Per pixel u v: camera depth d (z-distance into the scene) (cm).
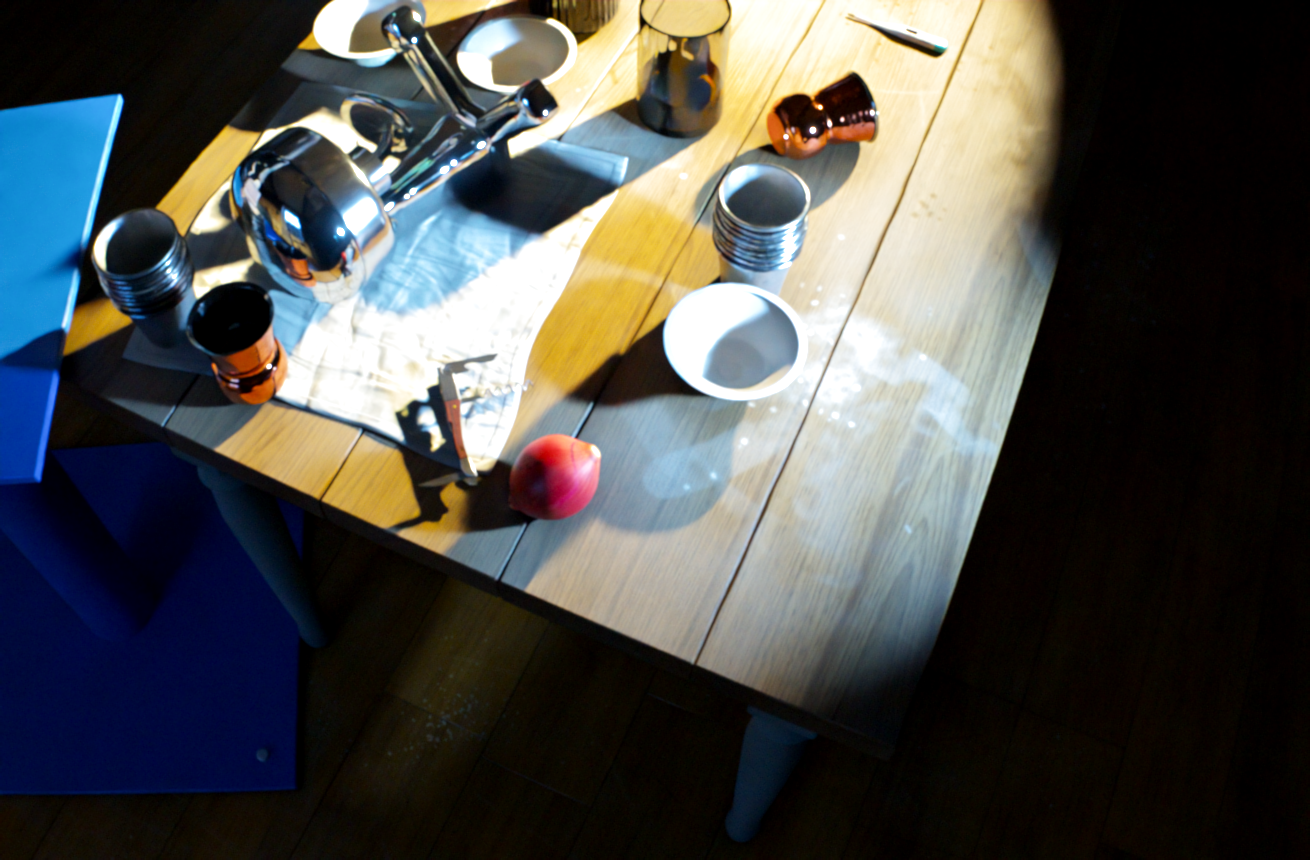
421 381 112.4
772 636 100.6
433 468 107.7
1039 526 197.6
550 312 117.1
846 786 174.0
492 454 108.5
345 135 128.8
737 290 113.2
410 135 123.0
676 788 173.1
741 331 114.5
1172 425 209.1
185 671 177.5
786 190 112.0
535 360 114.1
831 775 174.8
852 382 114.1
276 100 131.7
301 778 171.2
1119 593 191.5
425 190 117.8
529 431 110.1
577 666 182.5
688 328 112.1
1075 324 220.0
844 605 102.2
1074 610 189.8
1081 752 177.3
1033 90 137.0
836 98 124.4
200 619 182.1
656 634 100.3
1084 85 138.1
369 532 106.4
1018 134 132.8
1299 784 174.5
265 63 250.0
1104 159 243.5
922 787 174.1
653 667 182.9
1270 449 207.3
